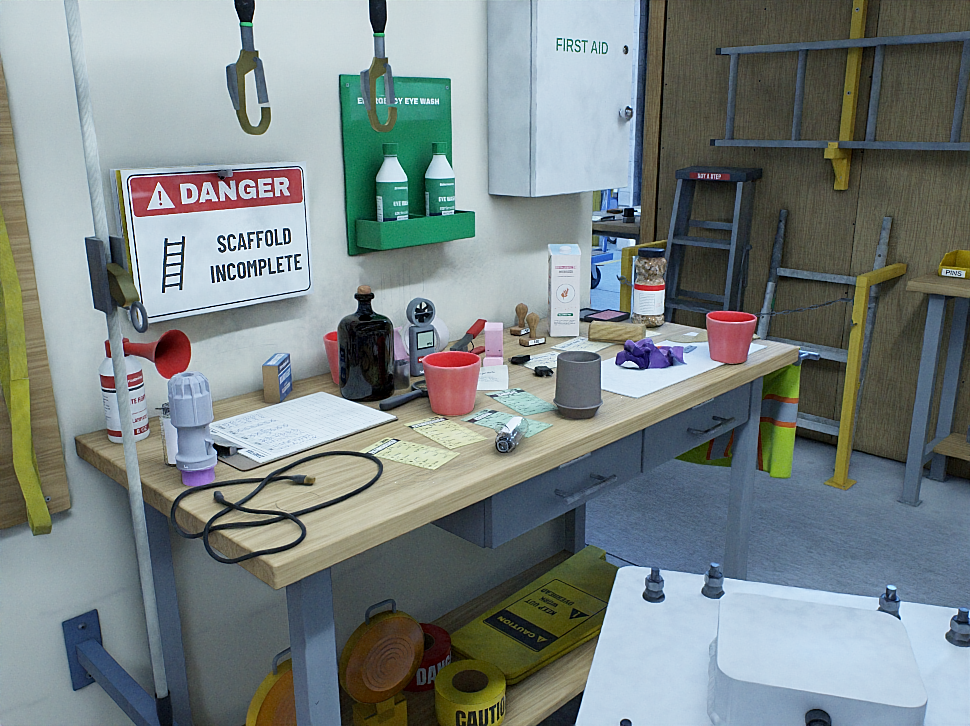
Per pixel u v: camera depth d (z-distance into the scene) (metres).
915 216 3.362
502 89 1.946
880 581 2.690
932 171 3.287
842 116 3.440
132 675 1.616
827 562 2.807
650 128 4.123
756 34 3.663
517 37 1.885
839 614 0.906
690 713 0.844
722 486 3.389
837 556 2.845
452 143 1.935
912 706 0.764
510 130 1.954
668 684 0.887
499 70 1.941
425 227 1.796
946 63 3.179
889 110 3.351
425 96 1.843
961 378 3.364
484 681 1.821
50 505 1.427
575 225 2.305
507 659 1.943
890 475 3.480
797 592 1.058
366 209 1.789
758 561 2.816
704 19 3.816
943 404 3.362
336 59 1.678
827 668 0.817
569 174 2.012
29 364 1.361
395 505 1.181
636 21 8.648
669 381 1.714
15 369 1.285
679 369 1.795
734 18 3.717
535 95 1.884
